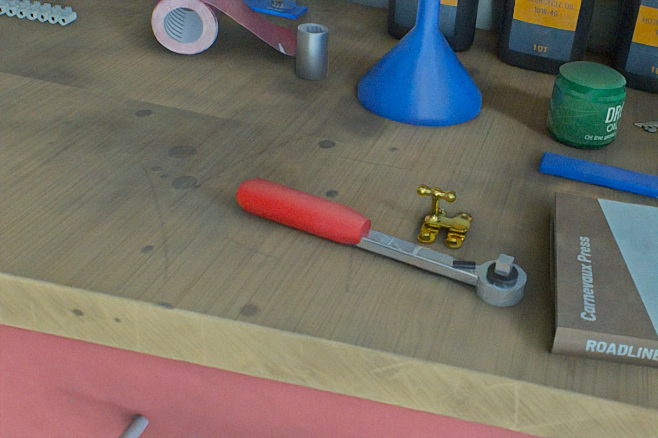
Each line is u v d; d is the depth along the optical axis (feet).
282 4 2.934
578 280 1.673
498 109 2.535
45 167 1.836
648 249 1.824
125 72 2.321
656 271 1.751
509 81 2.754
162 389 1.662
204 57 2.503
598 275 1.701
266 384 1.619
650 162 2.384
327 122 2.261
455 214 1.951
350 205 1.908
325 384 1.545
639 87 2.865
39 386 1.701
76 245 1.615
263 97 2.330
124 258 1.605
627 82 2.865
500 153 2.273
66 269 1.549
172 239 1.683
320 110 2.319
